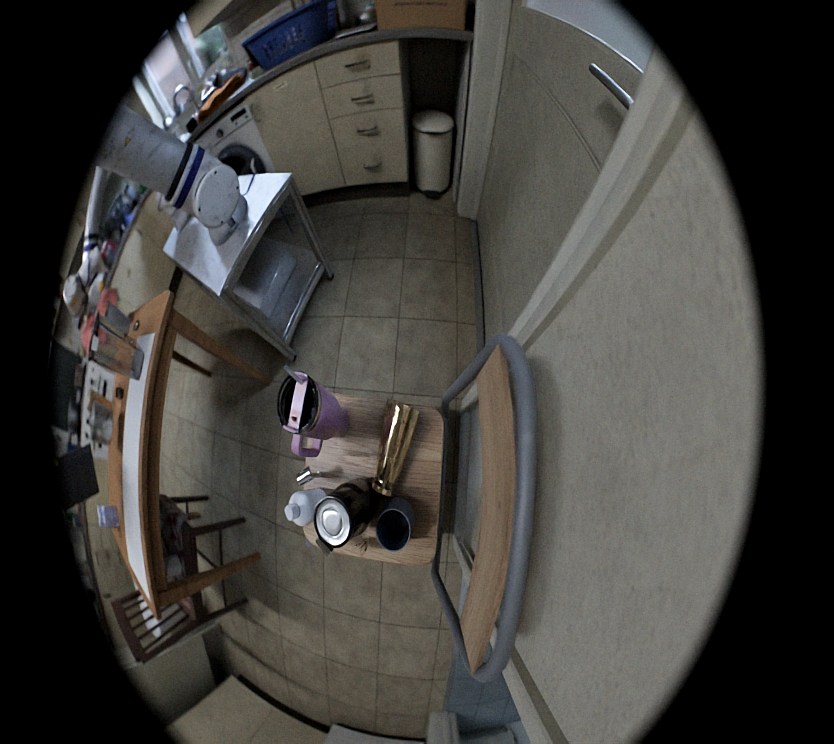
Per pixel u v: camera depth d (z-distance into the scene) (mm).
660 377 94
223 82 525
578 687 89
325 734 566
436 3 319
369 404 599
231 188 415
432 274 1182
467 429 889
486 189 972
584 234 175
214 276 575
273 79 518
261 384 1123
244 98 536
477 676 170
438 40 691
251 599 872
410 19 393
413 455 568
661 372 93
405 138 934
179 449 1078
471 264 1185
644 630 51
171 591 315
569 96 213
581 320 215
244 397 1115
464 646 237
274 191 630
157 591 253
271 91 570
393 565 914
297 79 563
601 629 100
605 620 100
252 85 488
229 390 1132
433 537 524
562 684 113
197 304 1321
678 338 73
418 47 747
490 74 516
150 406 353
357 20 463
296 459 1032
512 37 320
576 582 164
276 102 632
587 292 198
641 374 118
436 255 1207
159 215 861
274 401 1098
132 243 666
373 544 528
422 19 391
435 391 1060
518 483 191
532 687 155
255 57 404
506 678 219
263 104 614
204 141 625
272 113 678
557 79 224
